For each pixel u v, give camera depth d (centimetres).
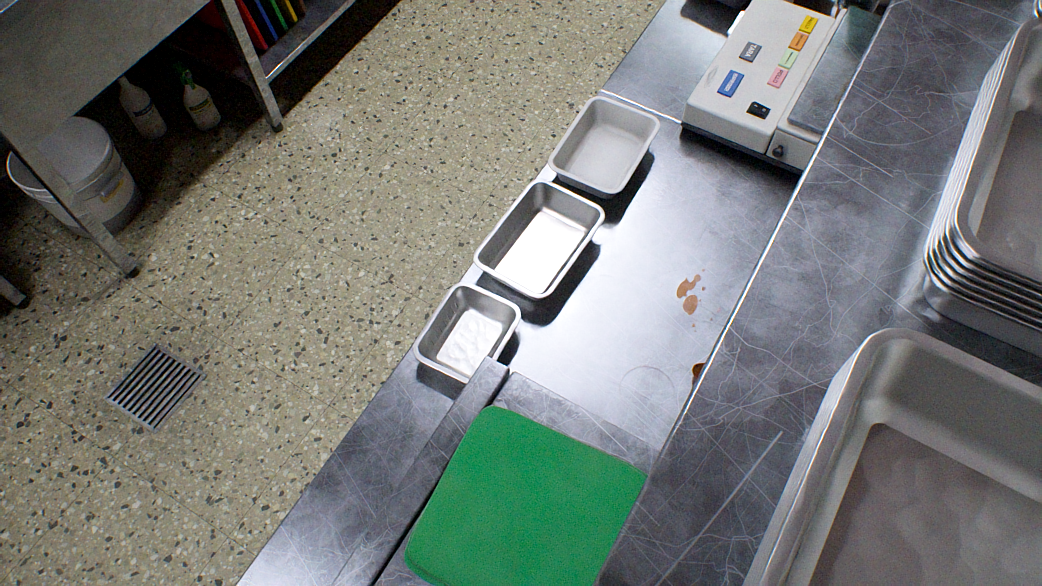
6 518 189.2
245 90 264.8
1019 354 43.4
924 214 48.5
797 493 31.5
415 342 108.4
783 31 136.2
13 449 198.4
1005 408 34.6
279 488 192.1
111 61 183.8
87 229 201.8
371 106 260.2
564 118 256.3
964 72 55.0
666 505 39.2
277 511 189.2
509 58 271.6
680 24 148.5
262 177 244.6
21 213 238.2
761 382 42.7
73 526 187.9
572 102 260.1
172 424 201.4
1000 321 41.3
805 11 138.9
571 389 108.9
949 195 41.7
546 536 69.3
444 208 237.3
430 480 73.4
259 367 209.7
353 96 262.8
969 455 36.8
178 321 217.5
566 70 268.1
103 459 196.7
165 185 243.3
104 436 199.9
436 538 69.3
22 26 161.2
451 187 241.6
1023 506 35.8
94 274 226.1
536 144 250.5
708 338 112.9
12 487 193.2
